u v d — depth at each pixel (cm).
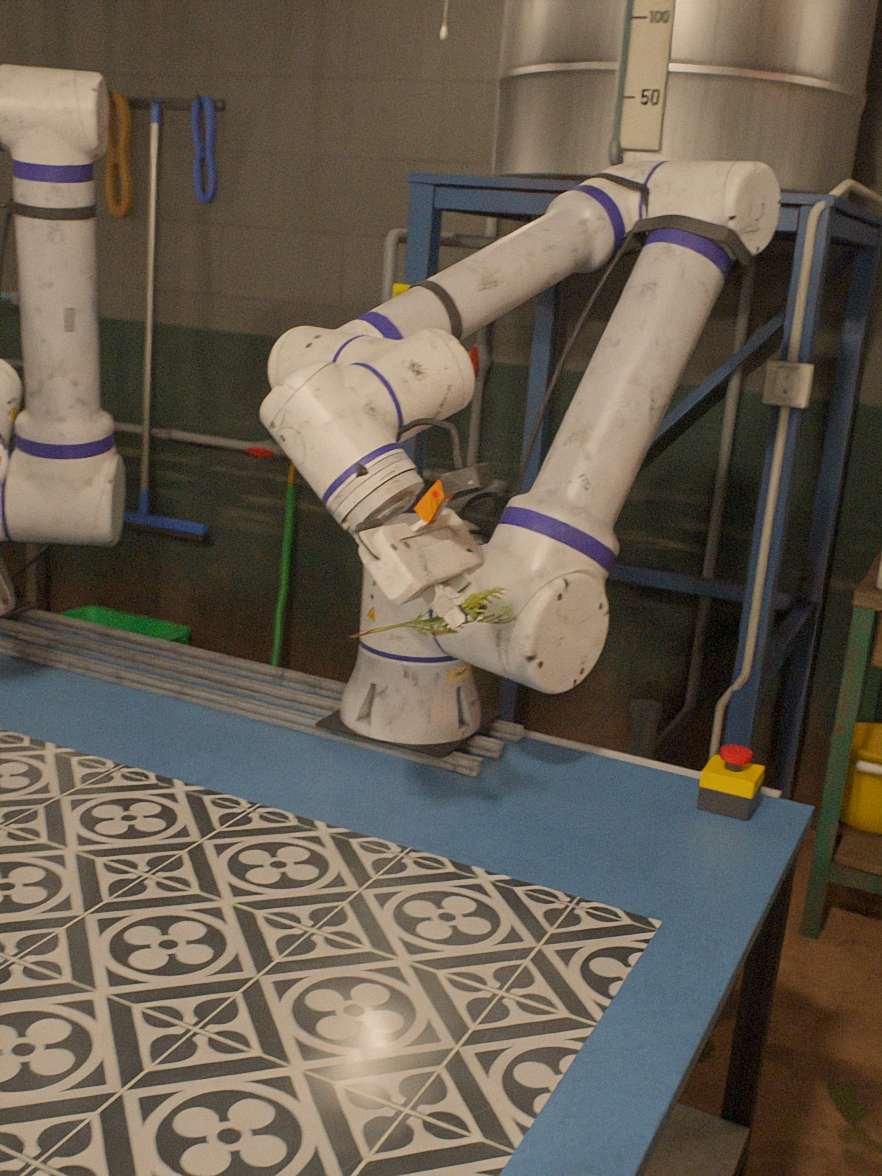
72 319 195.5
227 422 377.2
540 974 124.2
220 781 162.2
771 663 250.7
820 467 294.9
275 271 359.7
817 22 225.4
